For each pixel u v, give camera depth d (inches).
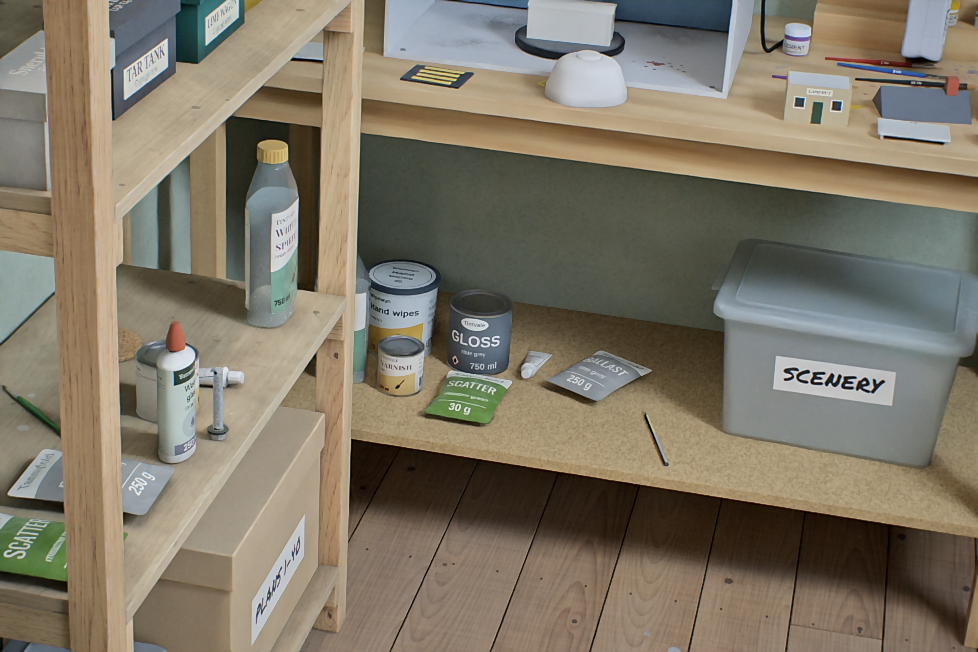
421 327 128.77
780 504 116.38
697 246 136.10
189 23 84.60
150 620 98.14
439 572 122.23
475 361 127.77
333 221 104.29
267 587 102.76
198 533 96.81
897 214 131.95
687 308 138.22
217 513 98.63
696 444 121.46
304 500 107.91
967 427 125.61
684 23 122.02
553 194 136.84
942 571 125.70
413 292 126.95
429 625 116.88
